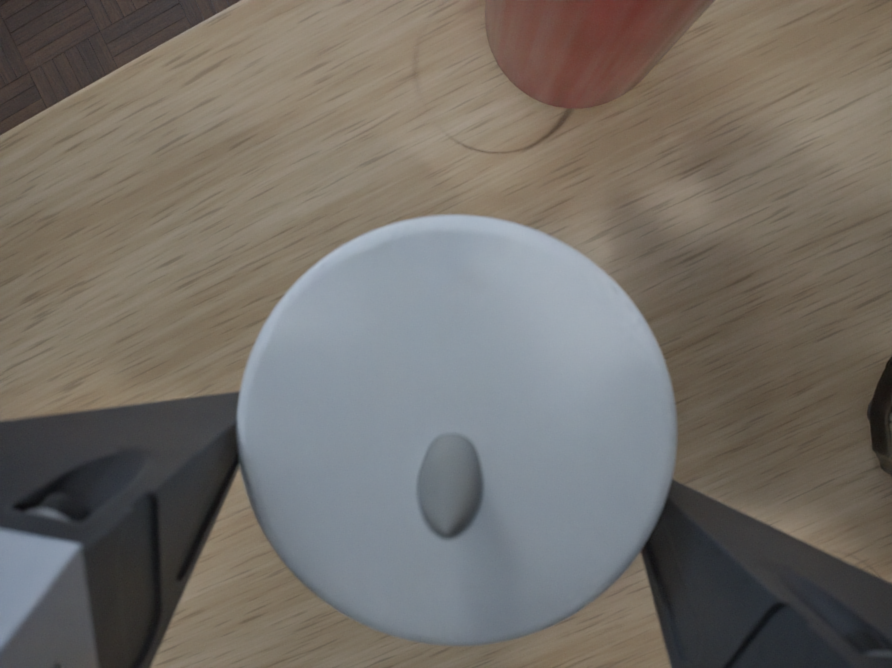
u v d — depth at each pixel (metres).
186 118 0.235
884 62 0.220
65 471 0.065
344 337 0.090
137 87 0.235
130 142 0.237
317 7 0.228
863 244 0.228
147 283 0.243
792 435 0.237
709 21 0.222
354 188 0.235
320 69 0.231
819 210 0.227
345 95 0.231
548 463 0.090
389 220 0.236
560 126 0.229
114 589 0.059
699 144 0.227
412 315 0.089
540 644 0.252
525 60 0.197
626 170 0.229
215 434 0.087
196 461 0.079
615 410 0.089
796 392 0.235
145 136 0.237
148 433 0.082
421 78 0.229
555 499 0.091
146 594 0.071
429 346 0.089
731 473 0.240
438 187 0.233
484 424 0.090
